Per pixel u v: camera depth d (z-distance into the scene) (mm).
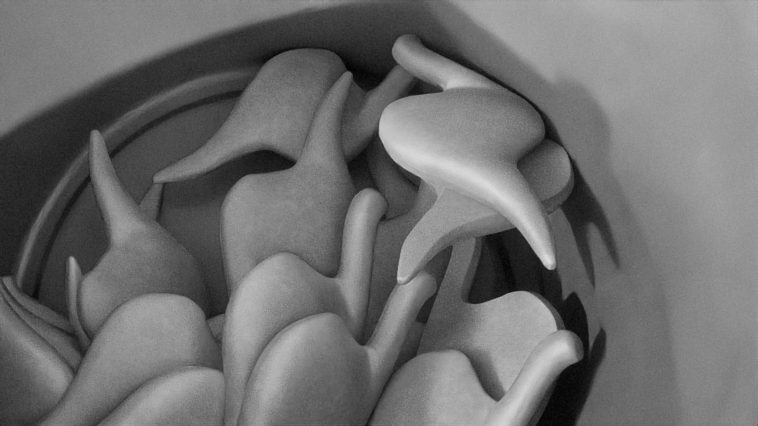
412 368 361
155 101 449
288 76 422
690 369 261
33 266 434
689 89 267
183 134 442
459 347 371
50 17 372
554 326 356
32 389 354
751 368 224
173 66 438
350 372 345
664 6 266
